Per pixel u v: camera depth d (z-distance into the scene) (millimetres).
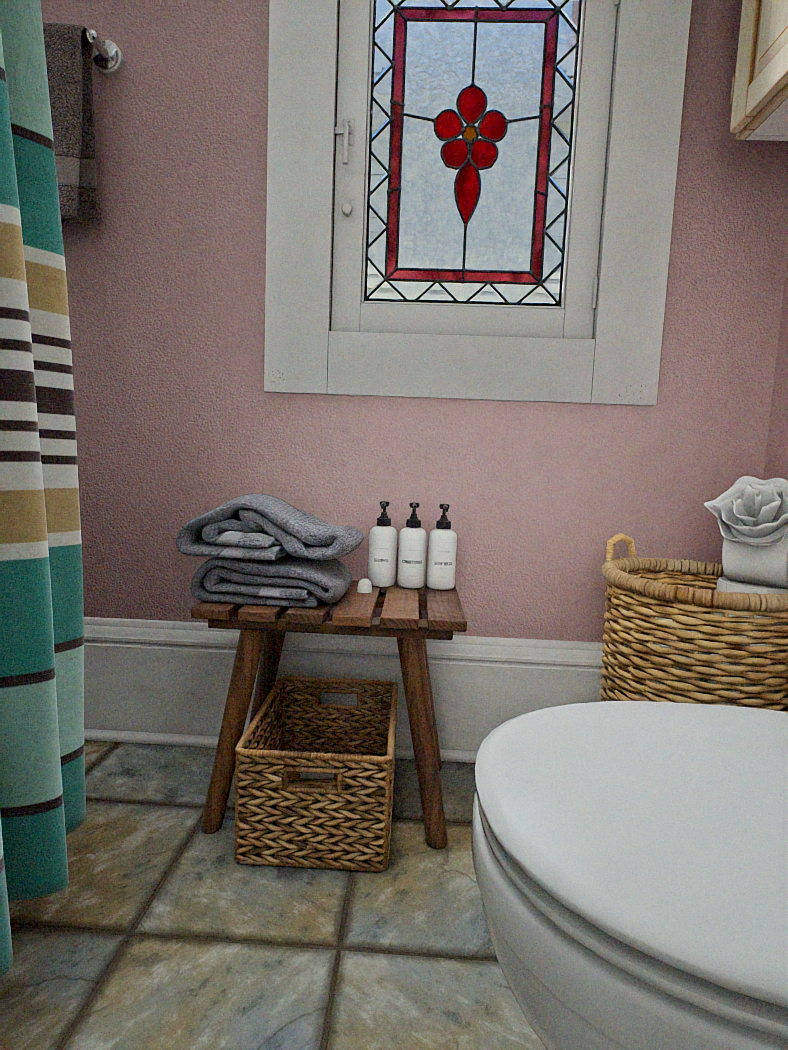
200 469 1348
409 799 1197
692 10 1201
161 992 745
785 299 1245
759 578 1009
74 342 1328
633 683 1041
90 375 1335
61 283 737
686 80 1215
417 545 1222
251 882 945
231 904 896
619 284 1244
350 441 1326
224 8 1238
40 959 786
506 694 1353
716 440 1292
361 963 800
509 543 1336
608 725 551
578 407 1297
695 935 306
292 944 829
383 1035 700
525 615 1353
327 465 1334
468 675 1352
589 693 1344
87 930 839
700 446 1295
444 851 1040
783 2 922
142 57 1255
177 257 1298
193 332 1314
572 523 1325
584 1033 341
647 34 1189
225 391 1326
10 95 688
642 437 1298
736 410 1283
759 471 1295
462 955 821
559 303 1285
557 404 1298
